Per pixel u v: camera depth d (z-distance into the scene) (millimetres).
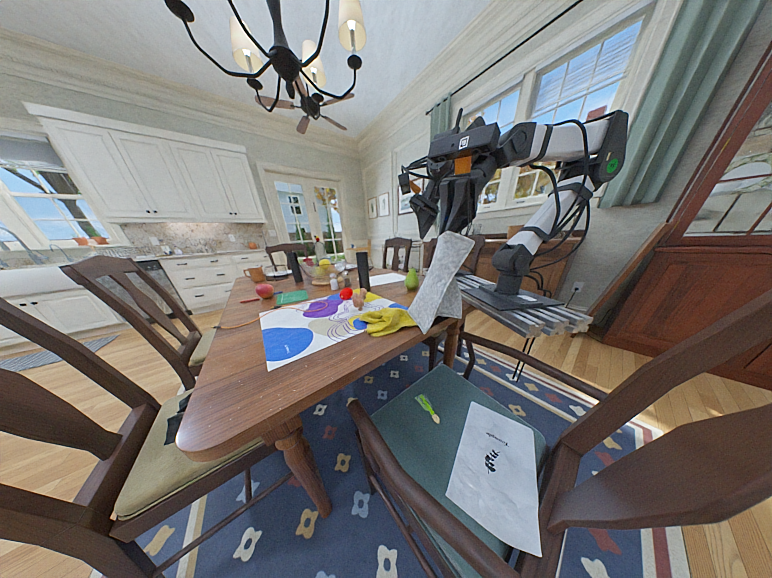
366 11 1572
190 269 2465
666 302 1191
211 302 2724
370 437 314
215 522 649
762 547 541
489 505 348
